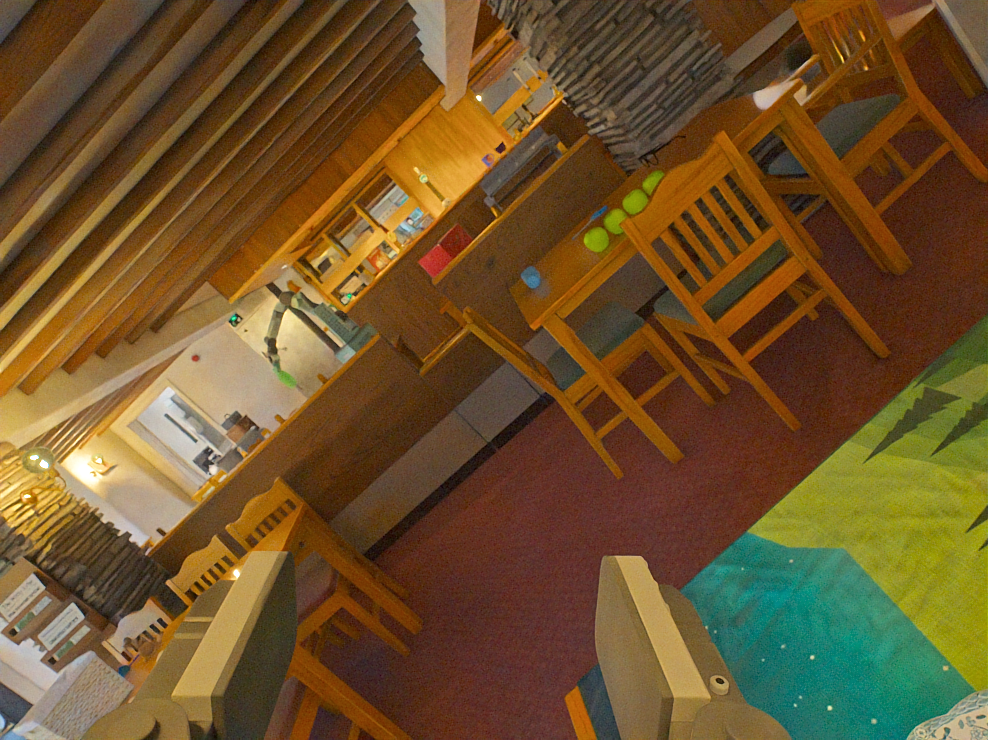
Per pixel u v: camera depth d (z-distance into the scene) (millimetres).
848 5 2096
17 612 3261
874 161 2714
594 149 3231
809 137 2005
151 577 3712
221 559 3046
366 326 4363
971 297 1825
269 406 9047
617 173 3267
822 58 2376
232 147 3291
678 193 1742
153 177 2890
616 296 3433
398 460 3624
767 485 1862
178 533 3680
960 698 444
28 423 3874
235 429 7894
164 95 2405
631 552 2089
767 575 643
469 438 3608
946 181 2361
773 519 693
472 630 2439
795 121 1990
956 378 654
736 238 1818
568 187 3274
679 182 1732
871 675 499
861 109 2182
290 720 1950
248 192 4623
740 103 2251
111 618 3368
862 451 673
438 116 7542
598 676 709
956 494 559
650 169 2533
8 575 3247
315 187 5850
